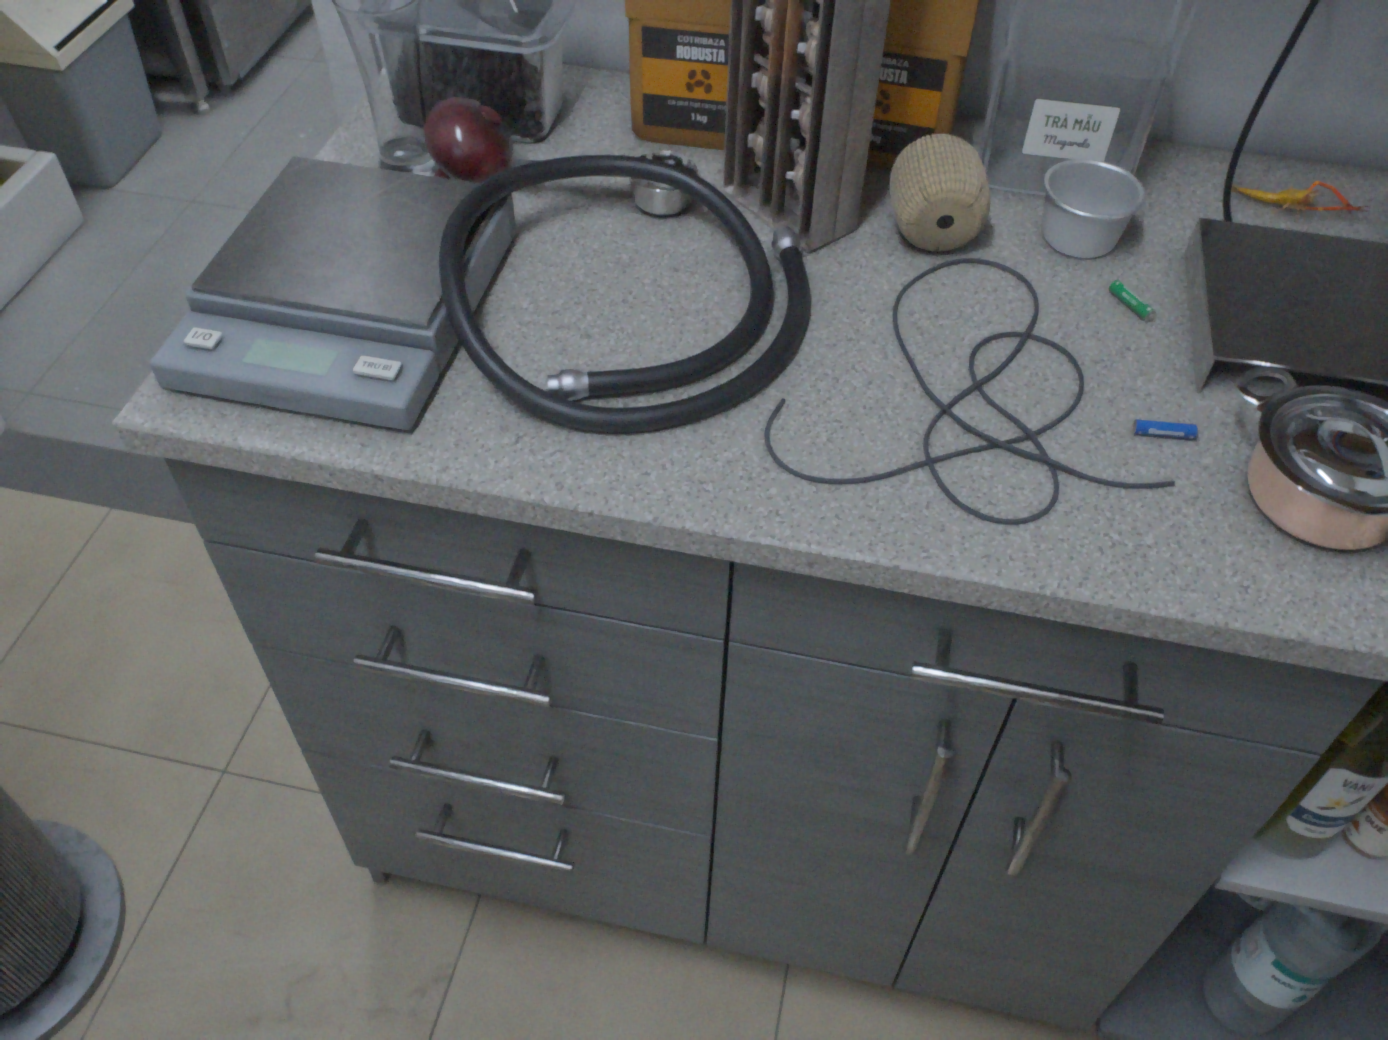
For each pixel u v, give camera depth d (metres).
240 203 2.477
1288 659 0.736
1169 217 0.998
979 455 0.814
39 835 1.388
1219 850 0.978
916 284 0.935
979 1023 1.421
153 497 1.944
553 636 0.957
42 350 2.172
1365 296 0.877
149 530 1.898
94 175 2.474
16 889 1.302
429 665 1.036
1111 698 0.855
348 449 0.809
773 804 1.088
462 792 1.216
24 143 2.610
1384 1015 1.328
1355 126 1.030
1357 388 0.864
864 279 0.938
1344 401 0.785
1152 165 1.049
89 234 2.400
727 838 1.162
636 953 1.469
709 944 1.379
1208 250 0.911
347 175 0.936
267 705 1.692
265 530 0.934
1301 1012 1.329
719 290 0.926
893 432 0.827
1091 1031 1.417
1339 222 0.997
